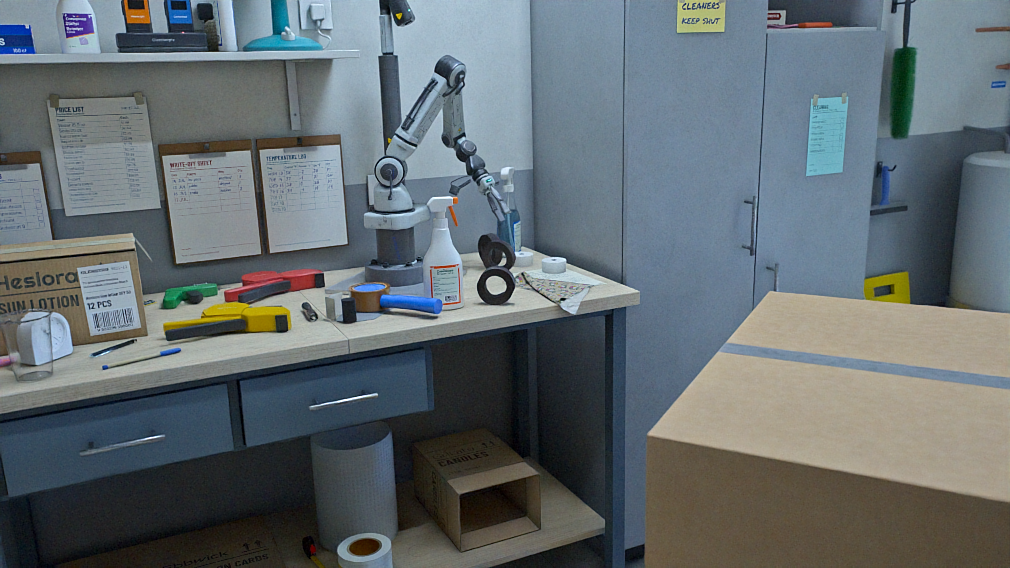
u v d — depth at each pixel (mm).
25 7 2017
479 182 2319
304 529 2432
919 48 3290
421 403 1995
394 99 2262
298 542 2367
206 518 2472
